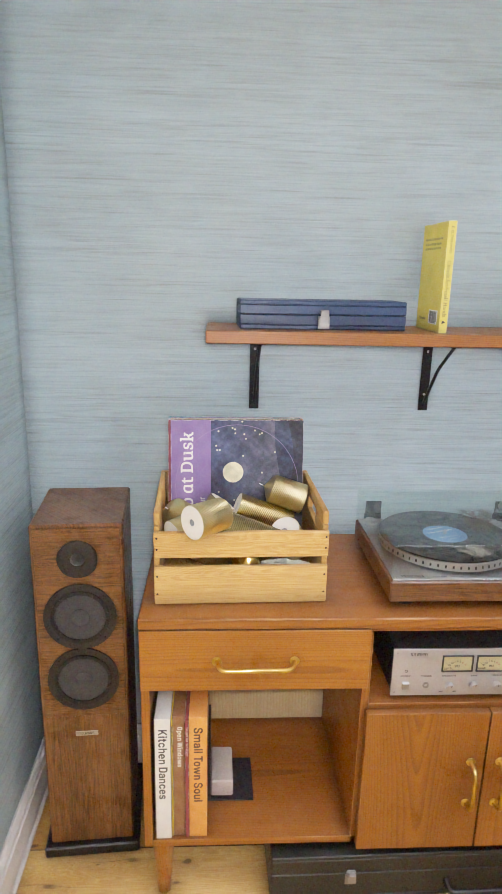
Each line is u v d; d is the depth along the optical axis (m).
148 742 1.373
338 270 1.561
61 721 1.498
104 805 1.576
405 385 1.646
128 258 1.530
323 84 1.449
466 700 1.390
